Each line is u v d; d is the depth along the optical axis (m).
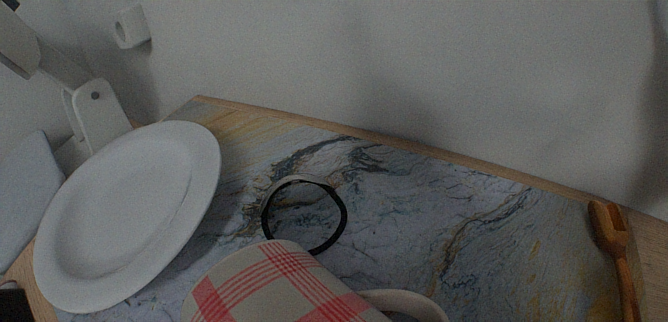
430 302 0.127
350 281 0.157
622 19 0.093
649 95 0.105
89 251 0.165
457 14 0.165
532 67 0.158
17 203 0.244
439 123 0.235
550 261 0.144
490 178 0.210
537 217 0.173
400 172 0.225
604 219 0.133
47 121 0.546
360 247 0.175
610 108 0.135
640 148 0.130
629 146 0.137
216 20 0.275
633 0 0.079
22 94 0.437
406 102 0.239
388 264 0.164
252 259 0.094
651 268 0.108
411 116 0.246
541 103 0.171
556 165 0.193
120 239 0.177
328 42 0.235
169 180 0.228
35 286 0.138
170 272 0.164
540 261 0.146
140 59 0.423
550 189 0.194
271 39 0.261
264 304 0.078
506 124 0.200
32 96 0.473
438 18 0.174
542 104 0.171
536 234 0.162
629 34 0.095
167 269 0.166
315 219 0.196
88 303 0.110
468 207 0.190
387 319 0.089
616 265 0.113
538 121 0.181
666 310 0.076
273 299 0.080
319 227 0.190
